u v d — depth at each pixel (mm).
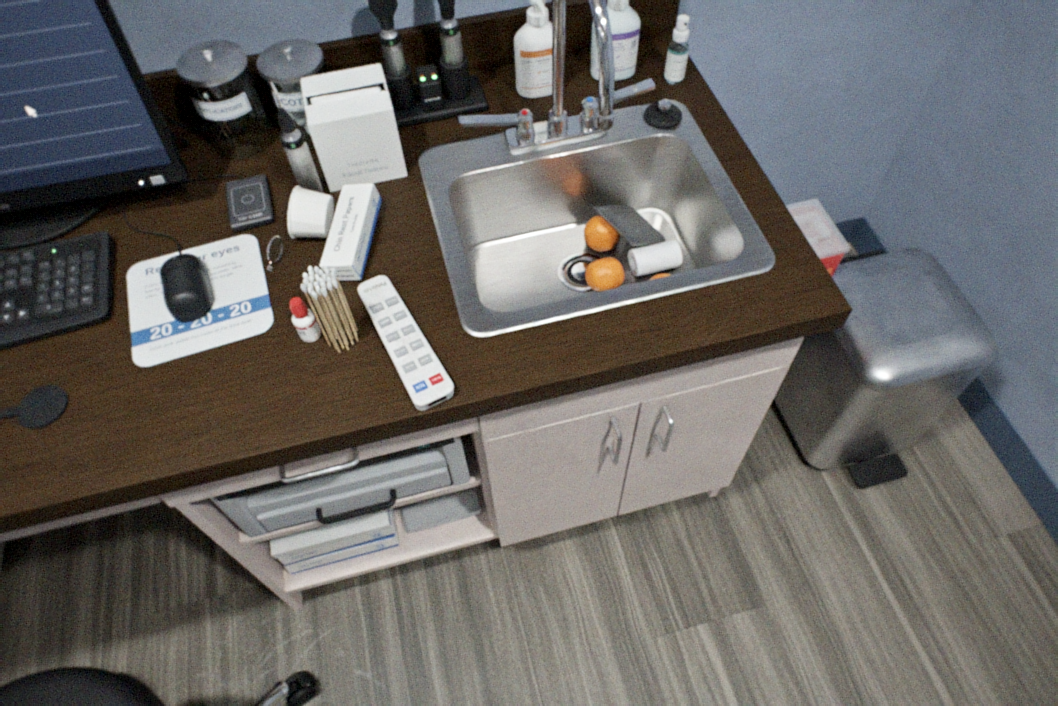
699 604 1483
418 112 1161
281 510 1151
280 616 1491
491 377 903
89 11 857
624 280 1174
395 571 1536
